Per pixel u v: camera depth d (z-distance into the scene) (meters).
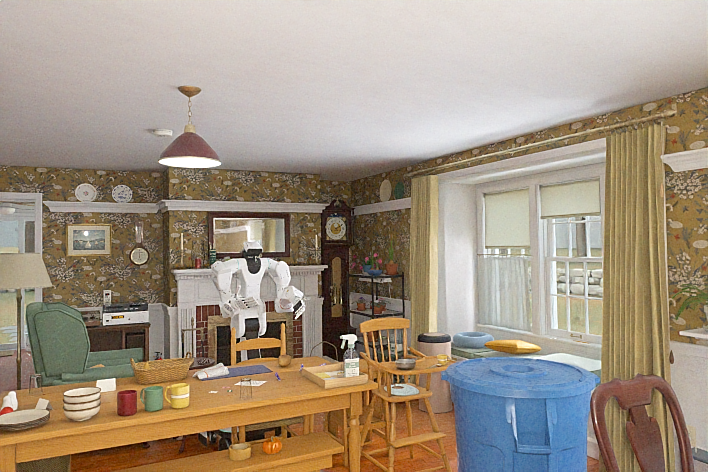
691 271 3.076
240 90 2.927
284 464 2.615
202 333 5.428
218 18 2.010
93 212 5.648
